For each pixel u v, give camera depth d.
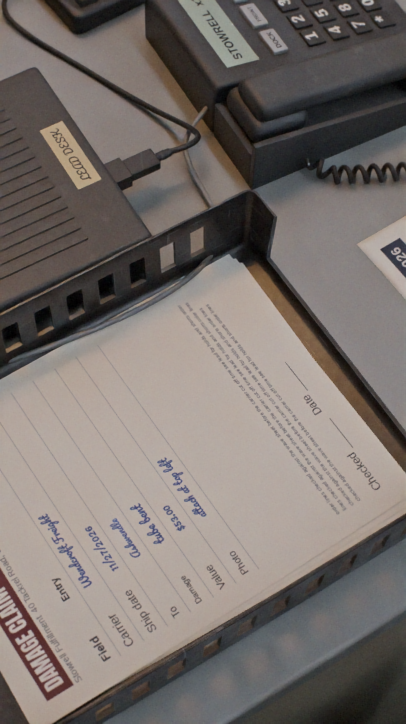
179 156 0.958
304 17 0.980
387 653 0.976
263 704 0.770
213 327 0.879
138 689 0.758
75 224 0.869
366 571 0.801
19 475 0.823
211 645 0.772
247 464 0.829
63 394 0.852
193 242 0.920
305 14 0.982
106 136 0.966
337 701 1.026
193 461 0.829
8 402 0.848
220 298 0.890
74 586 0.787
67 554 0.797
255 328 0.879
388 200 0.941
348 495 0.819
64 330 0.872
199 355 0.868
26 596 0.783
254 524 0.809
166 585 0.788
